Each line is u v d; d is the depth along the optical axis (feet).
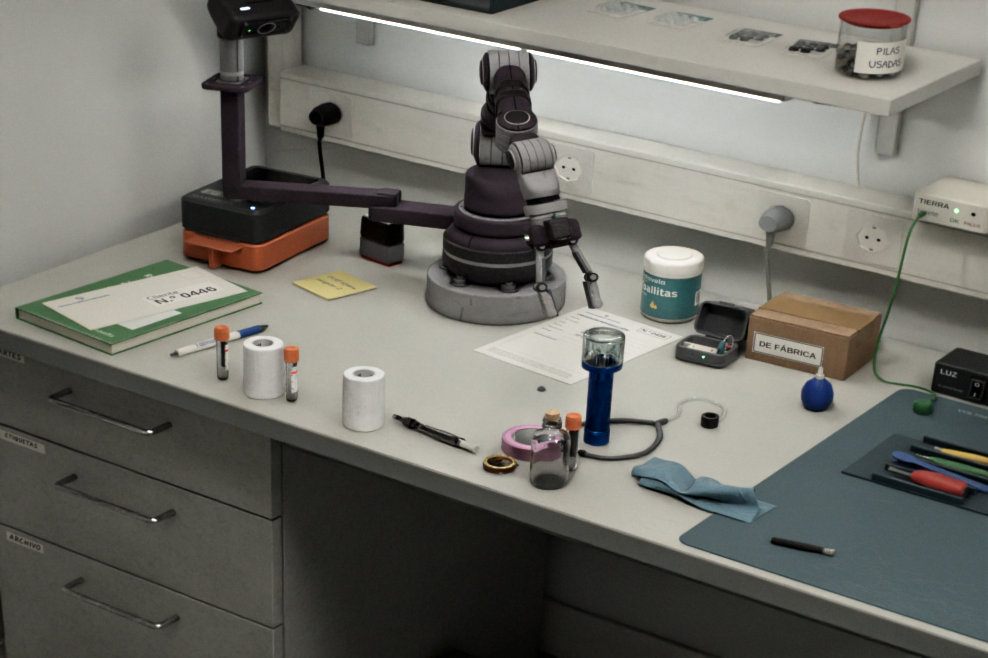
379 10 8.664
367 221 9.401
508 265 8.780
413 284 9.245
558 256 9.606
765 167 8.815
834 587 6.904
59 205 9.406
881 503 7.457
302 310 8.941
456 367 8.445
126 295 8.894
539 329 8.818
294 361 7.997
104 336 8.500
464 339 8.706
